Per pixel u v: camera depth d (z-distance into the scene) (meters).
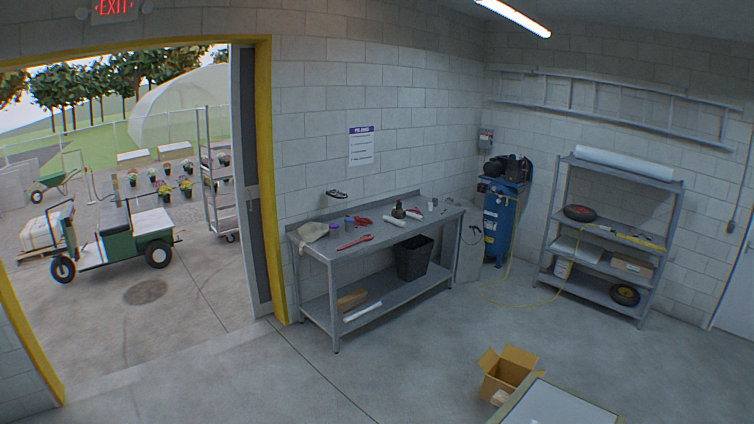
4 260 3.417
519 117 3.888
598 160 2.981
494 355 2.296
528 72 3.514
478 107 4.188
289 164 2.655
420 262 3.418
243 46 2.336
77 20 1.288
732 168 2.068
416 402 2.223
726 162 2.108
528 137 3.865
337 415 2.101
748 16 1.260
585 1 2.226
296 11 2.288
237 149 2.567
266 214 2.745
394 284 3.400
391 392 2.322
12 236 4.257
